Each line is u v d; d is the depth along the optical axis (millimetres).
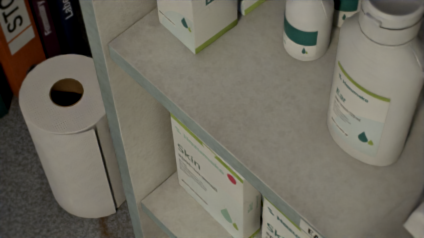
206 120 585
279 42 617
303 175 561
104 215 1158
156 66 610
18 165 1207
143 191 818
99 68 656
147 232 884
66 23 1220
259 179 562
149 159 785
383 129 525
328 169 563
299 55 603
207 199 793
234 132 580
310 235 554
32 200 1178
